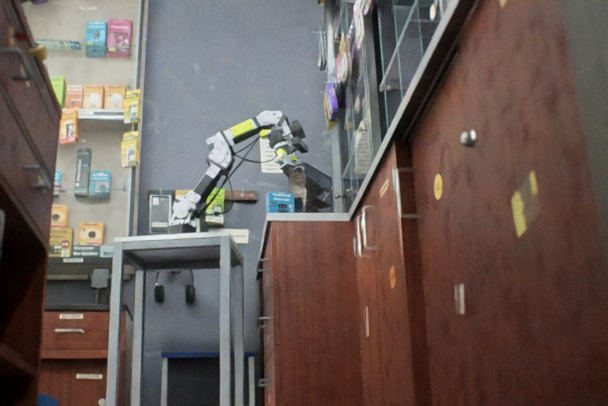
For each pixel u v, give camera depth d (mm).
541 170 1120
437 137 1721
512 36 1234
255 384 3105
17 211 1435
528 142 1169
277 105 3559
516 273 1212
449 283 1622
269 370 2585
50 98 1693
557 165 1067
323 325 2427
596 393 944
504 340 1259
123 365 2838
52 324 2865
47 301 3140
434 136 1745
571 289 1019
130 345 3046
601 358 933
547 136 1100
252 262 3284
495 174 1310
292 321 2422
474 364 1456
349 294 2470
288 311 2432
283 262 2487
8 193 1355
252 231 3333
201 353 3009
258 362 3137
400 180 1928
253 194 3374
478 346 1435
